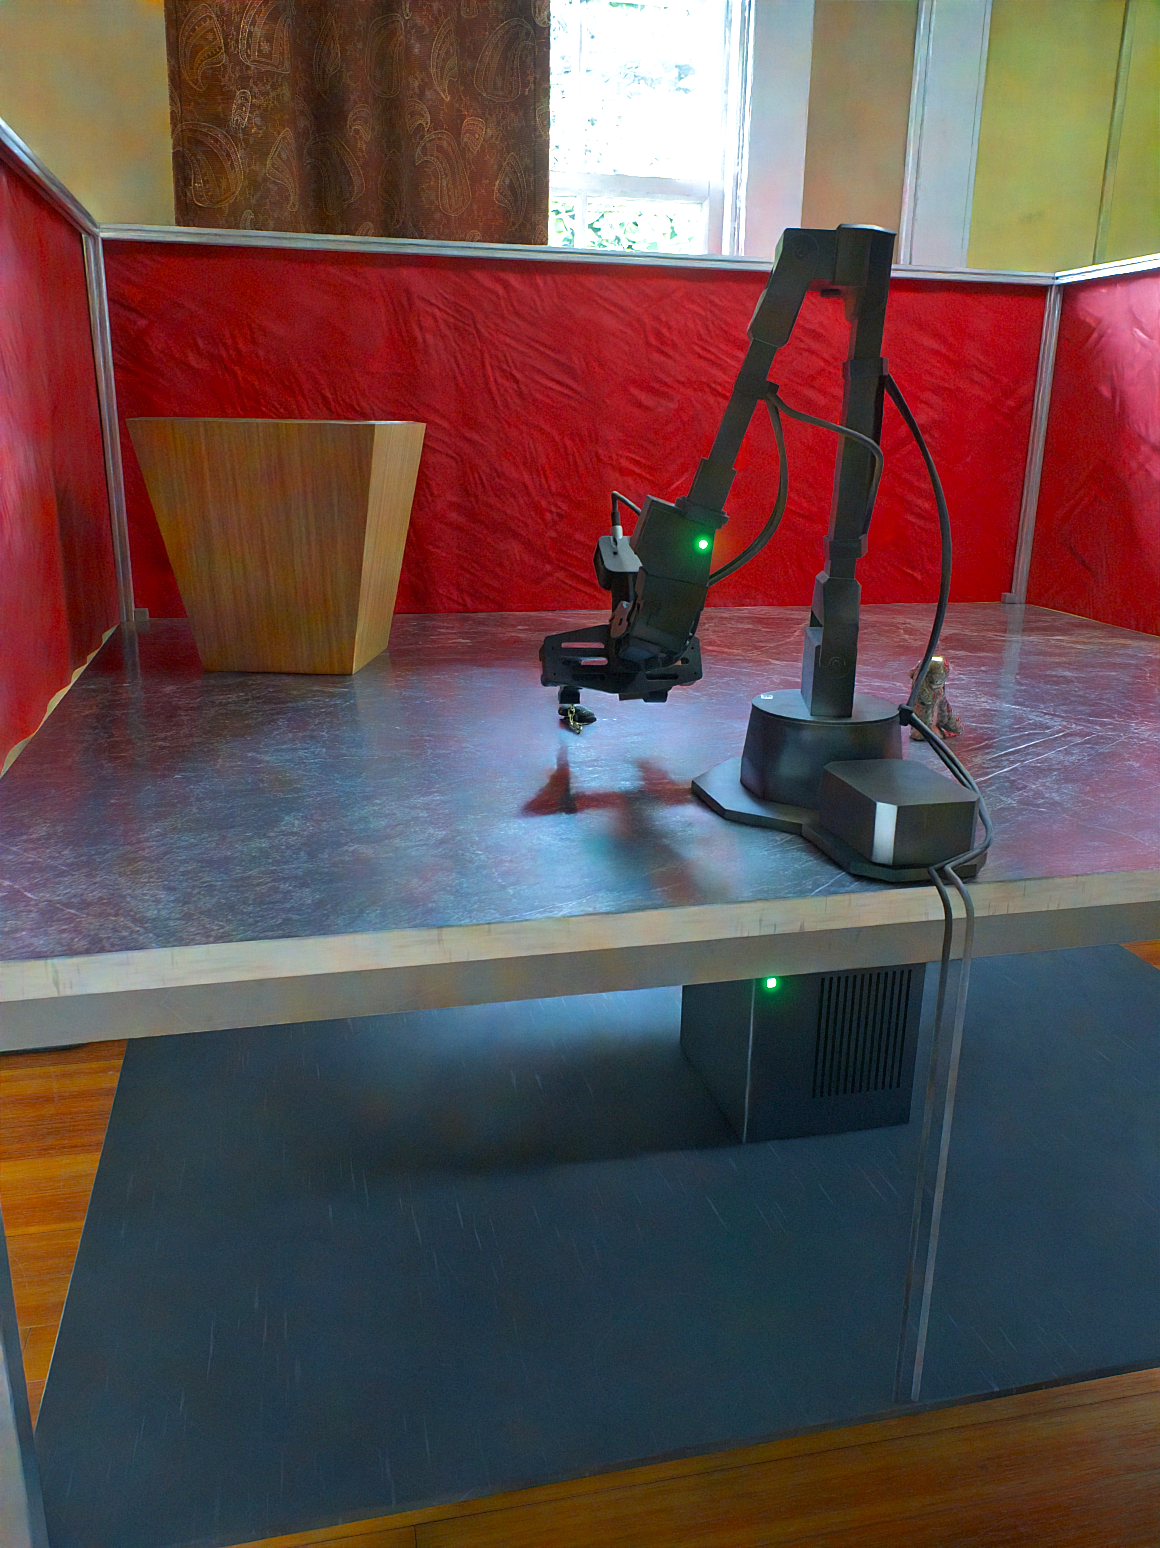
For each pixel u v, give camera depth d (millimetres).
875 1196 1326
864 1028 1410
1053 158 2283
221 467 1391
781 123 2138
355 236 1774
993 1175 1367
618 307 1916
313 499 1400
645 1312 1147
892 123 2200
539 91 1950
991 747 1210
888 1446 1284
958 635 1859
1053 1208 1311
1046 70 2234
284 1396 1041
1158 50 2270
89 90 1913
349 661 1486
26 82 1891
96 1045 2069
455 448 1920
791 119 2140
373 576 1500
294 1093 1507
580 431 1957
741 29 2103
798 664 1611
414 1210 1289
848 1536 1179
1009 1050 1642
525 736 1220
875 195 2230
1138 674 1586
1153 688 1501
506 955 777
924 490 2128
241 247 1764
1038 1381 1074
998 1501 1221
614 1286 1181
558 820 965
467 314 1865
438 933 762
